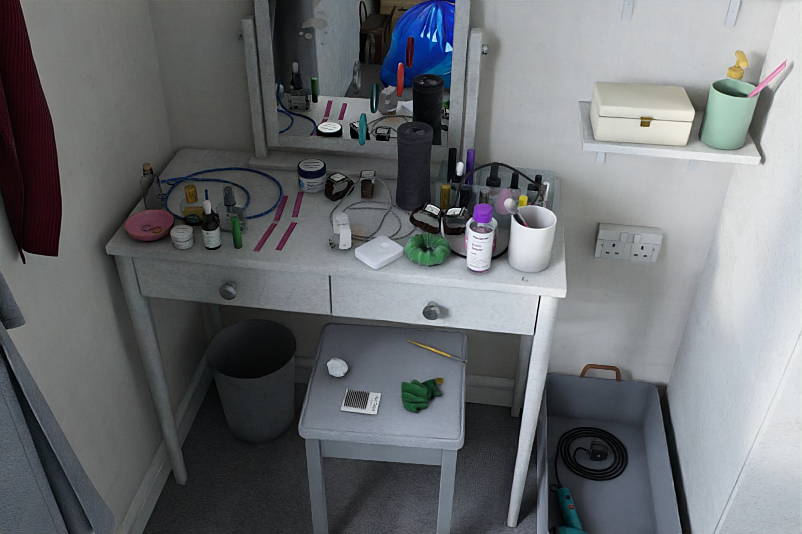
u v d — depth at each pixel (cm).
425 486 199.5
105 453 167.2
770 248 142.8
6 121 109.9
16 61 108.5
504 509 194.1
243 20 159.8
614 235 182.0
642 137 150.4
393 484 199.9
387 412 160.5
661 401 213.0
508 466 205.0
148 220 159.3
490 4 157.7
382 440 156.7
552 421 217.2
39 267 135.4
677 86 155.5
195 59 174.1
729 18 151.8
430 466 204.8
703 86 161.4
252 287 155.0
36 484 113.2
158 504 193.9
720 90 151.1
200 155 182.8
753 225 153.1
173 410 204.6
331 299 155.7
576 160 175.7
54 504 117.2
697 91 162.2
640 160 173.4
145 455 188.8
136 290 159.9
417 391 161.5
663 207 179.5
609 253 185.1
